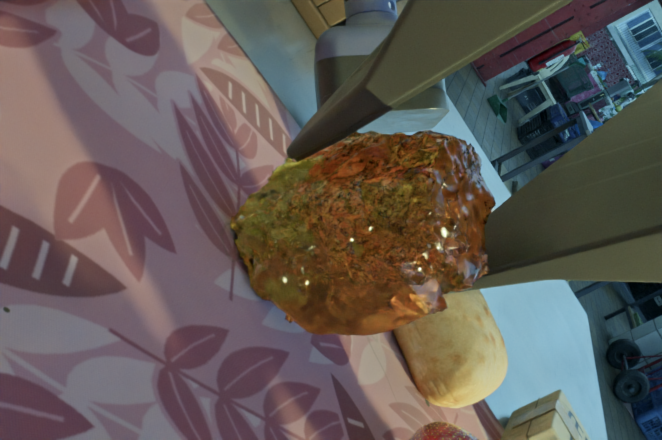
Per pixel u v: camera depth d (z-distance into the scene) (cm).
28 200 25.1
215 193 35.7
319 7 61.4
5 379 21.0
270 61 50.5
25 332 22.4
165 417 25.6
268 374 32.1
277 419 31.0
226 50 44.8
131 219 29.3
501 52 839.7
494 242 18.3
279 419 31.1
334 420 34.7
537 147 870.8
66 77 30.2
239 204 37.2
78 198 27.3
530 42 836.9
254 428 29.4
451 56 14.1
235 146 39.9
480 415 50.7
